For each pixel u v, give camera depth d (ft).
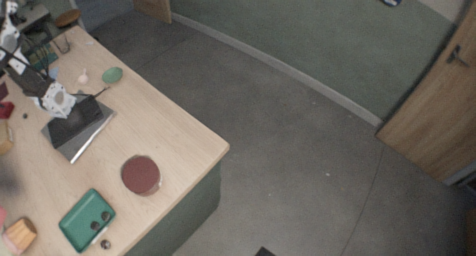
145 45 7.681
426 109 3.610
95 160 1.826
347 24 4.435
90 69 2.667
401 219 3.624
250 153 4.970
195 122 2.147
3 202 1.368
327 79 5.828
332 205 4.085
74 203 1.529
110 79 2.507
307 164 4.766
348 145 5.065
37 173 1.657
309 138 5.227
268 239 3.697
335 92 5.855
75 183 1.653
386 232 3.494
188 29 8.369
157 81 6.448
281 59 6.577
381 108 5.020
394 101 4.605
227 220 3.968
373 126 5.439
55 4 6.405
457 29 2.312
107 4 10.484
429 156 4.022
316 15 4.865
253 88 6.309
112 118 2.151
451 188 3.846
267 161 4.836
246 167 4.741
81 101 2.189
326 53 5.347
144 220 1.512
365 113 5.462
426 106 3.580
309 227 3.810
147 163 1.689
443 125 3.386
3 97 2.302
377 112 5.184
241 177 4.586
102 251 1.298
